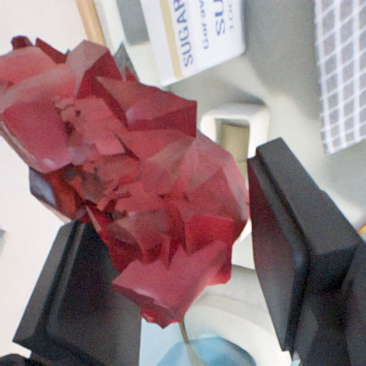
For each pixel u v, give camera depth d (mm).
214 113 255
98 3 211
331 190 289
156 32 198
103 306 54
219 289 480
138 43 247
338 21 160
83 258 50
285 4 204
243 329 438
